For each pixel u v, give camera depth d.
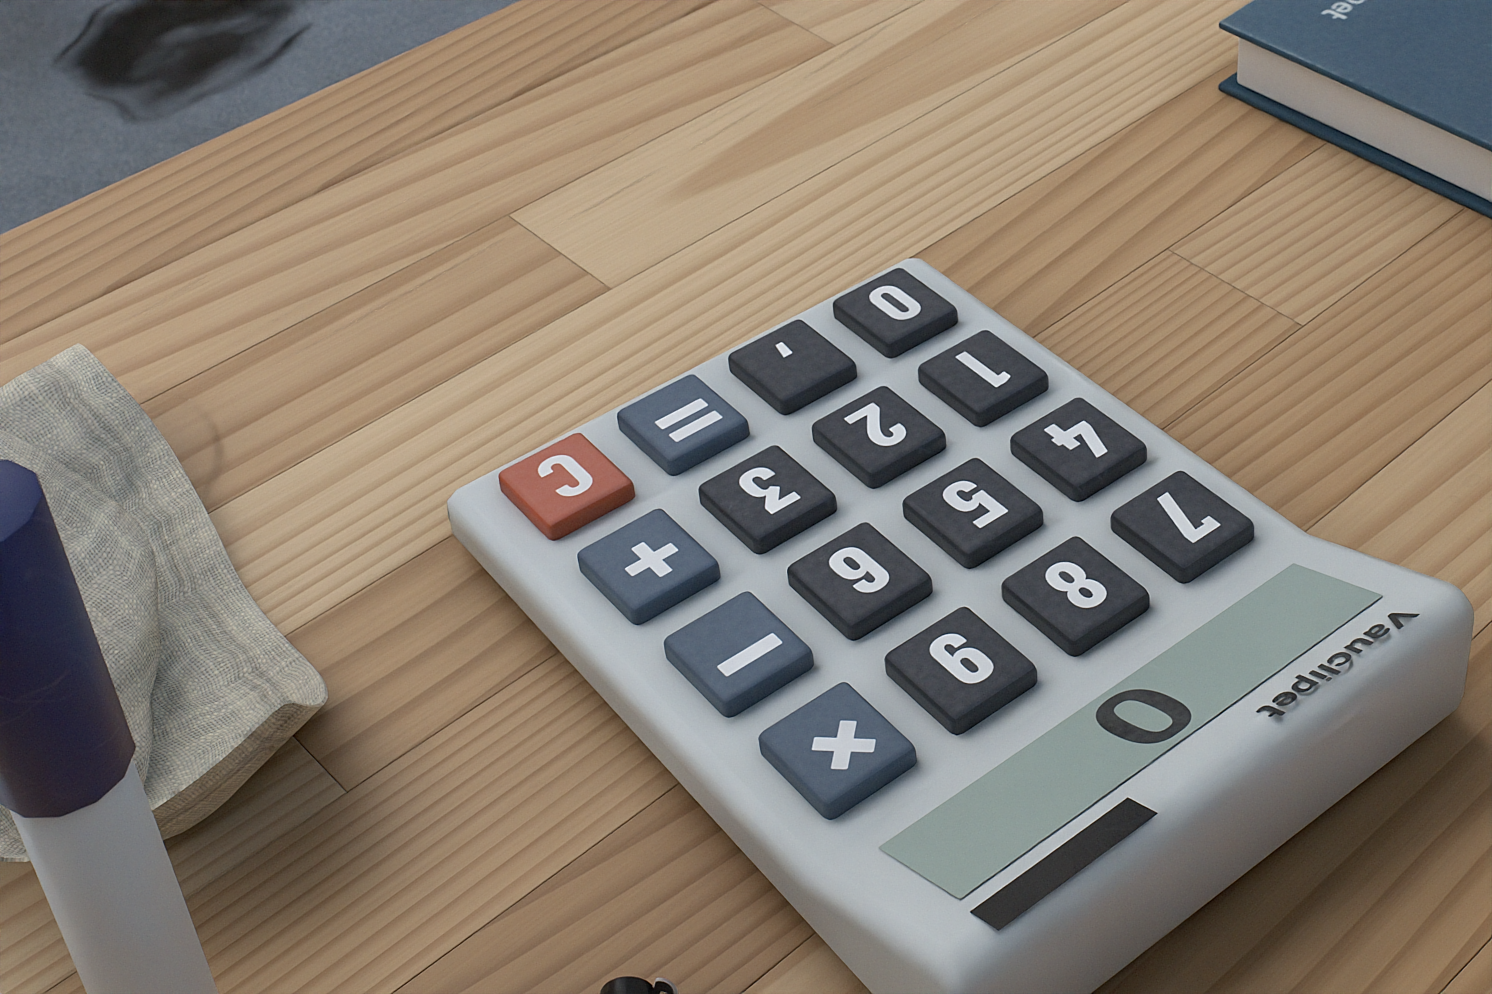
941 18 0.638
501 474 0.458
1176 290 0.537
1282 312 0.530
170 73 2.070
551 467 0.459
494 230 0.557
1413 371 0.513
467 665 0.442
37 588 0.288
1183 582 0.433
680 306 0.533
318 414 0.502
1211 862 0.384
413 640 0.447
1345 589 0.420
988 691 0.406
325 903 0.397
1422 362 0.516
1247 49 0.597
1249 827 0.387
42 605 0.290
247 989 0.383
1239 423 0.499
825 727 0.400
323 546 0.468
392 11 2.159
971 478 0.453
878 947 0.363
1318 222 0.559
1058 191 0.570
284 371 0.514
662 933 0.392
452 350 0.520
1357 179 0.574
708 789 0.399
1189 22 0.636
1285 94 0.594
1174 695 0.401
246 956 0.388
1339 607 0.415
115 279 0.541
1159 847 0.370
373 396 0.507
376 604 0.455
